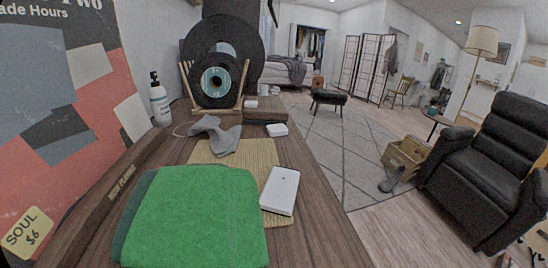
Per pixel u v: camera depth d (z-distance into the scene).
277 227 0.139
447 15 1.913
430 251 0.504
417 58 3.136
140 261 0.070
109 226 0.093
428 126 2.376
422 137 1.892
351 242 0.121
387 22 2.583
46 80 0.059
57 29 0.060
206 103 0.401
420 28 2.718
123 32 0.243
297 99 3.129
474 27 0.694
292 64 3.249
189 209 0.124
